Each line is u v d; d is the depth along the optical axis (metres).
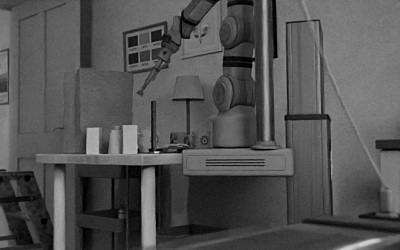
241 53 1.630
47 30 3.689
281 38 2.519
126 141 1.886
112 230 2.785
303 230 0.549
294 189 1.497
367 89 2.207
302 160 1.495
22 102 3.907
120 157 1.836
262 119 1.467
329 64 2.335
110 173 2.813
